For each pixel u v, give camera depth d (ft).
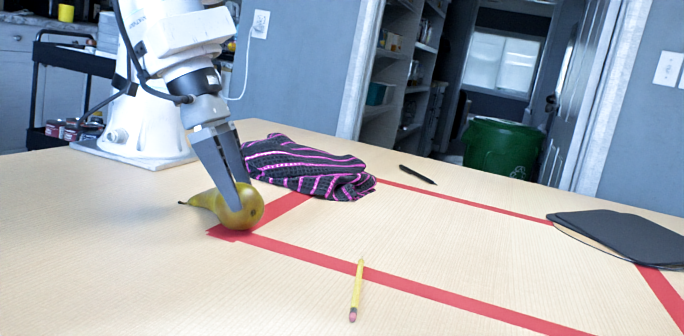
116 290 1.641
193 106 2.109
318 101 7.406
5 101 9.864
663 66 6.127
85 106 8.177
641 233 3.299
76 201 2.298
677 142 6.206
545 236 3.120
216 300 1.694
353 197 3.060
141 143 3.067
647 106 6.245
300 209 2.764
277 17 7.413
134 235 2.064
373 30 7.102
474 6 21.933
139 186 2.648
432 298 2.002
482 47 43.563
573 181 6.726
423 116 16.046
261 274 1.936
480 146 13.440
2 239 1.830
